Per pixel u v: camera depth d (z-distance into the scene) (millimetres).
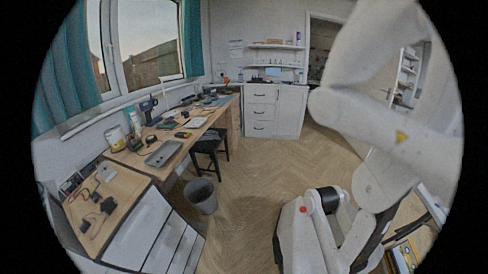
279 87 1501
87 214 144
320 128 2234
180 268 362
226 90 2008
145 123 757
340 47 137
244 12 1344
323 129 2195
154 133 622
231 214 895
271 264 540
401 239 355
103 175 263
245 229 780
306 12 1193
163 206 363
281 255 476
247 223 825
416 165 81
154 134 611
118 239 151
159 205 344
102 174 259
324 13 1133
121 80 557
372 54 101
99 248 96
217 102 1144
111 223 159
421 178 75
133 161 399
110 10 275
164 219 355
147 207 267
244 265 543
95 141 398
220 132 1218
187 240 442
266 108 1674
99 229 130
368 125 150
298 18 1278
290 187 1118
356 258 210
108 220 162
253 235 737
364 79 141
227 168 1382
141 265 186
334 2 993
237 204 981
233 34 1549
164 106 992
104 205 164
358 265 210
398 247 276
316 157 1490
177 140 518
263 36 1515
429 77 75
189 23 874
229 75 1902
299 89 1468
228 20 1434
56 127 170
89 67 248
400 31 51
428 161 61
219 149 1567
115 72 506
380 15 57
